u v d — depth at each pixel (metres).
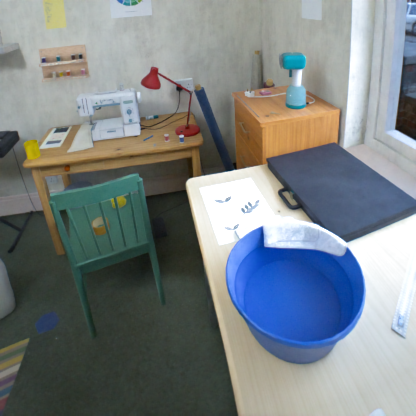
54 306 1.393
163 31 2.120
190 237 1.898
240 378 0.475
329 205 0.878
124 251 1.275
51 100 2.004
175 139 1.811
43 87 1.969
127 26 2.043
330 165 1.103
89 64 2.027
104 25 1.998
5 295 1.326
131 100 1.817
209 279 0.686
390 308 0.577
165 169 2.367
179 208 2.200
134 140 1.807
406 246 0.732
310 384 0.464
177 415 1.000
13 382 1.111
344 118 1.363
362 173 1.031
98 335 1.259
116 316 1.346
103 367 1.141
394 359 0.492
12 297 1.365
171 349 1.201
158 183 2.359
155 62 2.154
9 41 1.838
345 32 1.294
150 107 2.219
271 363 0.495
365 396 0.448
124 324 1.308
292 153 1.213
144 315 1.353
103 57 2.044
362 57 1.298
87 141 1.734
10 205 2.060
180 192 2.403
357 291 0.530
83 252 1.191
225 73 2.320
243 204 0.967
